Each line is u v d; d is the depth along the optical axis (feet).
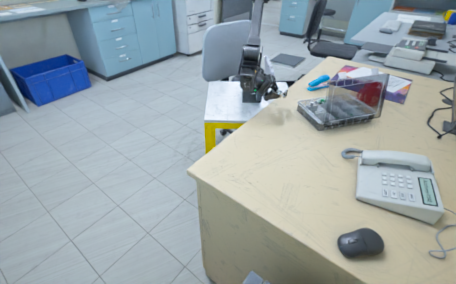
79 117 7.914
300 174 2.641
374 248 1.879
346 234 1.978
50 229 4.742
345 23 14.581
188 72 10.821
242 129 3.304
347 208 2.293
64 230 4.724
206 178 2.596
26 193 5.443
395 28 7.326
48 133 7.224
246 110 3.903
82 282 3.984
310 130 3.285
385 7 11.585
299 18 14.241
